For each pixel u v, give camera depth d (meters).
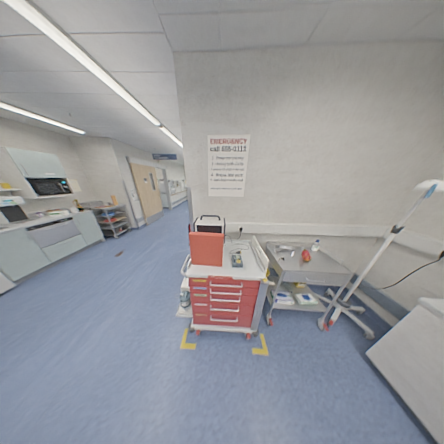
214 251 0.930
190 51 0.908
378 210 1.326
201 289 0.984
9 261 1.814
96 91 1.352
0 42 0.881
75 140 2.914
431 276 1.115
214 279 0.929
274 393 0.977
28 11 0.666
